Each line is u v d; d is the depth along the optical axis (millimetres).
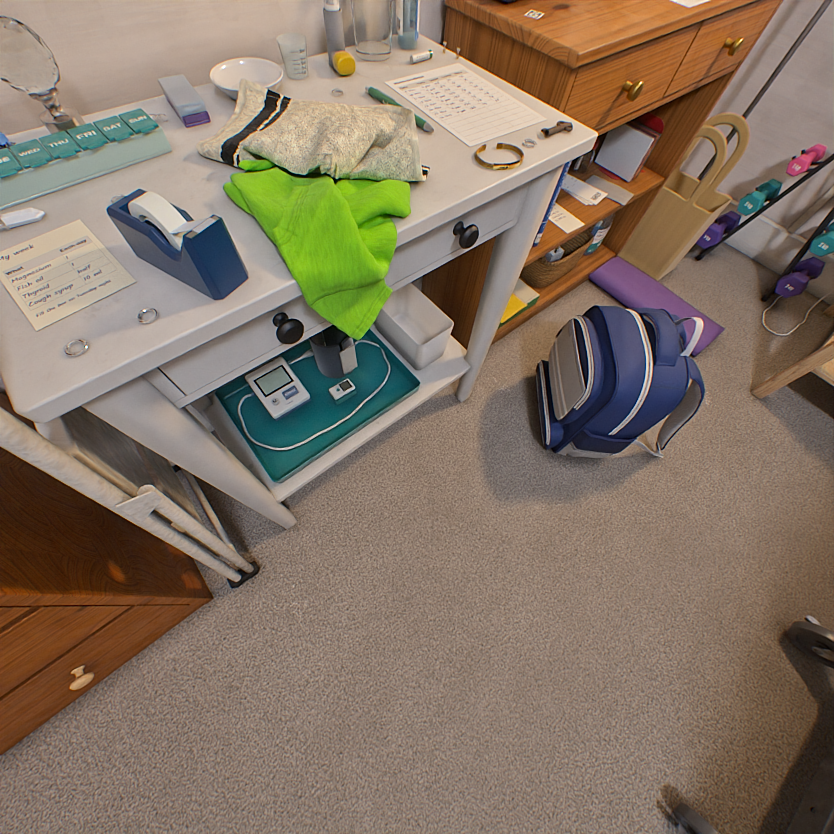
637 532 1016
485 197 453
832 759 673
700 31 716
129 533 733
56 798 721
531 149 487
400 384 965
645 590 948
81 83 469
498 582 940
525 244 663
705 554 997
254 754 765
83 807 717
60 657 610
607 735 807
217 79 504
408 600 911
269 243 379
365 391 951
